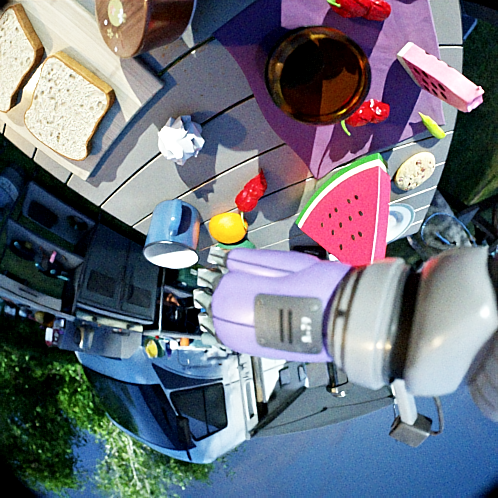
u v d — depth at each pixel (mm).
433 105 172
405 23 91
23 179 680
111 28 63
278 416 3243
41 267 741
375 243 208
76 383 4578
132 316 1269
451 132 206
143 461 4029
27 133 115
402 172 274
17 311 1969
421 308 51
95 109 129
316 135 224
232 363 2956
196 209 313
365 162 237
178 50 123
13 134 108
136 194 268
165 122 185
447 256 54
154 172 241
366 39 118
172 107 172
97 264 1047
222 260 141
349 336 66
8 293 432
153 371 1676
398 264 77
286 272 111
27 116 93
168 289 1631
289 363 5118
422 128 207
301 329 94
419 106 178
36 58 52
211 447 1683
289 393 4385
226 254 138
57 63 71
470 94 77
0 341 1266
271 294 107
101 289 1019
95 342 1152
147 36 69
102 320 1015
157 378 1673
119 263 1220
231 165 253
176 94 161
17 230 590
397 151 248
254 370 3531
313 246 483
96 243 1082
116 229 1375
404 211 362
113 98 133
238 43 126
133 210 295
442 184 1318
